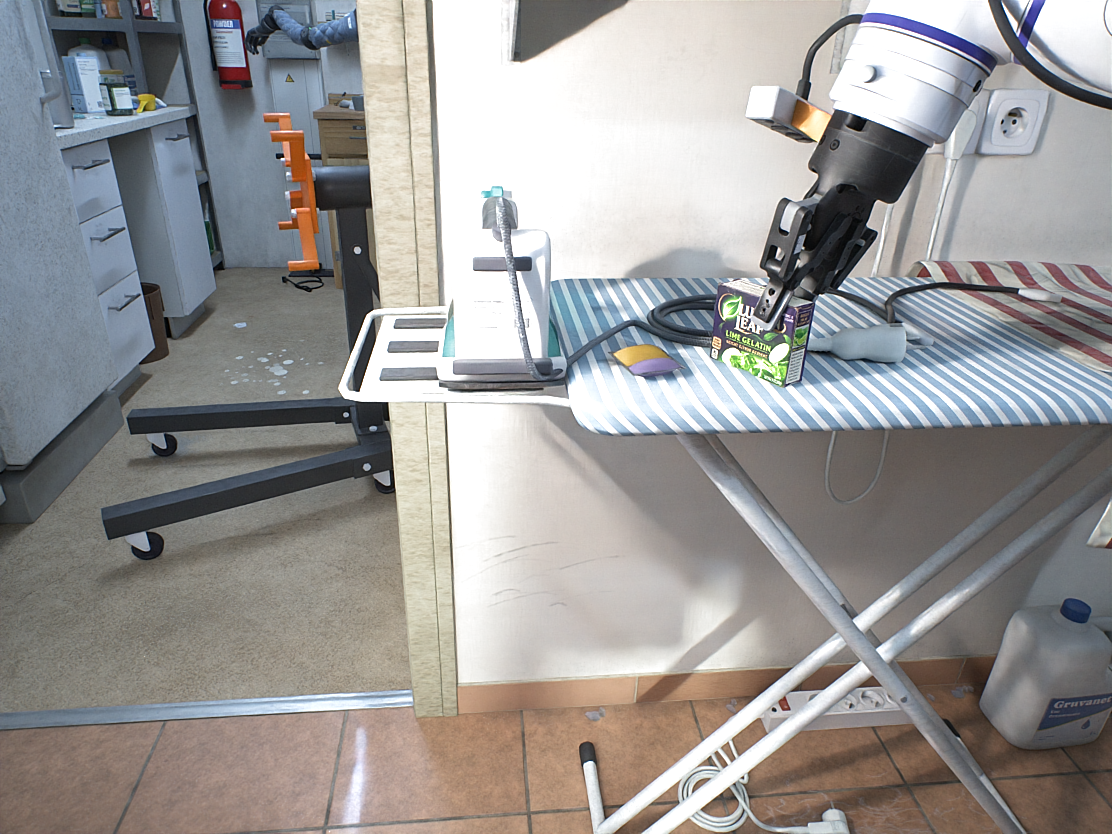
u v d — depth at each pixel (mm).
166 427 2164
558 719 1392
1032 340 756
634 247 1035
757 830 1203
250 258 4085
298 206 1957
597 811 1200
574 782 1273
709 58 935
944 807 1248
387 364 713
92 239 2289
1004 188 1048
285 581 1729
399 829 1190
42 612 1617
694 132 974
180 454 2242
